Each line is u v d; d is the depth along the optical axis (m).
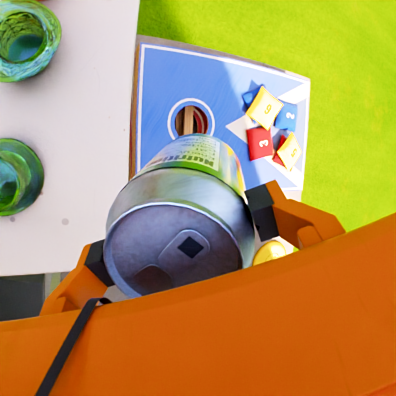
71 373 0.055
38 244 0.323
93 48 0.302
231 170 0.126
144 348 0.055
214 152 0.136
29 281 0.695
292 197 1.569
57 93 0.296
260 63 1.267
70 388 0.051
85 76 0.307
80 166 0.331
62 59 0.287
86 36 0.293
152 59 0.884
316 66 1.551
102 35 0.302
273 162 1.242
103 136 0.336
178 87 0.954
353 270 0.051
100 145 0.337
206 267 0.097
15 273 0.313
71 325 0.068
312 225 0.077
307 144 1.640
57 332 0.068
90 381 0.052
